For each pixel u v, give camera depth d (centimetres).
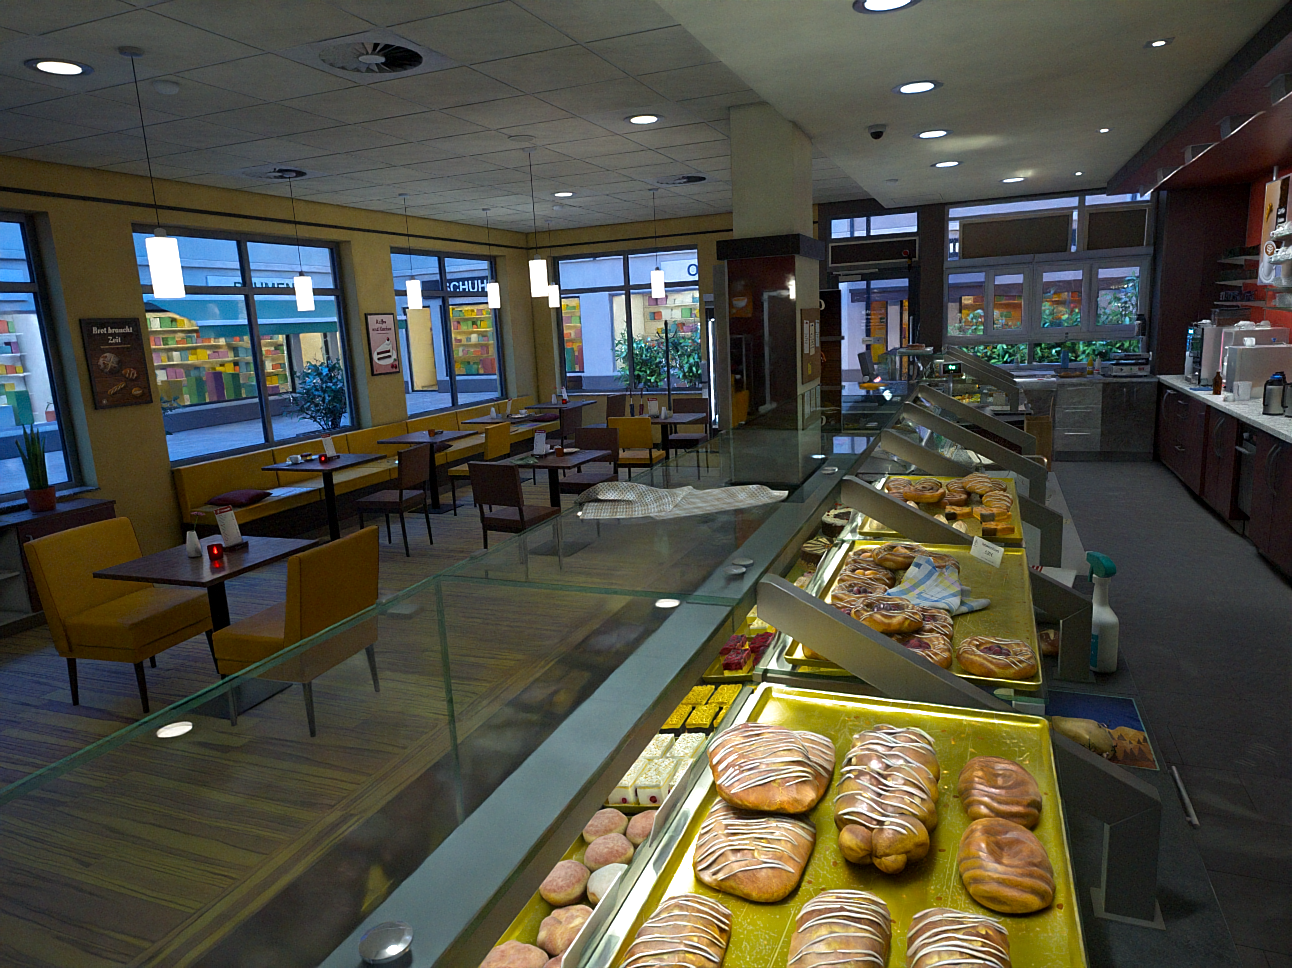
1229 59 426.4
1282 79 412.1
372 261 880.0
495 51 392.7
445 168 671.4
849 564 176.8
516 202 876.7
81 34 345.7
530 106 494.6
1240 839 275.1
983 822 85.0
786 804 87.2
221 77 410.8
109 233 617.4
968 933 70.0
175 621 424.6
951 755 103.8
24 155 554.2
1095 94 484.6
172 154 573.6
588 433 736.0
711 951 70.7
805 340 544.4
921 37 363.7
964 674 126.1
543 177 738.6
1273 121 525.9
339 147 576.8
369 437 868.2
